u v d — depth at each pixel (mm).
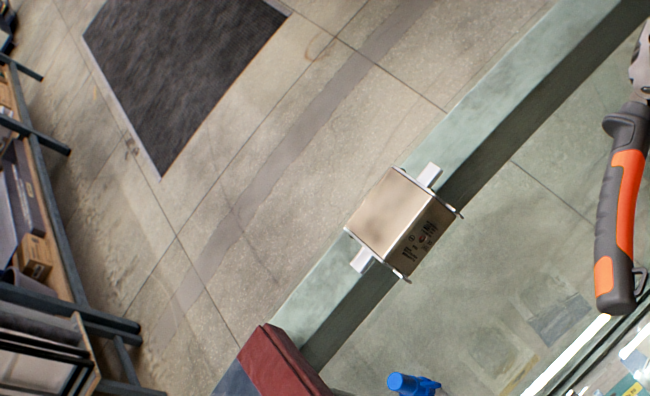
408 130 1590
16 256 1942
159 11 2527
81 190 2492
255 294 1745
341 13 1838
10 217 2214
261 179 1838
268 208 1792
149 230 2106
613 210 285
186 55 2271
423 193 334
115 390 1681
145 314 2012
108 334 1858
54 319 1644
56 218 2077
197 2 2350
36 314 1589
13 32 3897
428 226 343
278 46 1961
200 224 1948
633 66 306
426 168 352
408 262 353
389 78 1665
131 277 2106
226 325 1782
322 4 1899
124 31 2681
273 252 1742
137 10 2669
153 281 2025
